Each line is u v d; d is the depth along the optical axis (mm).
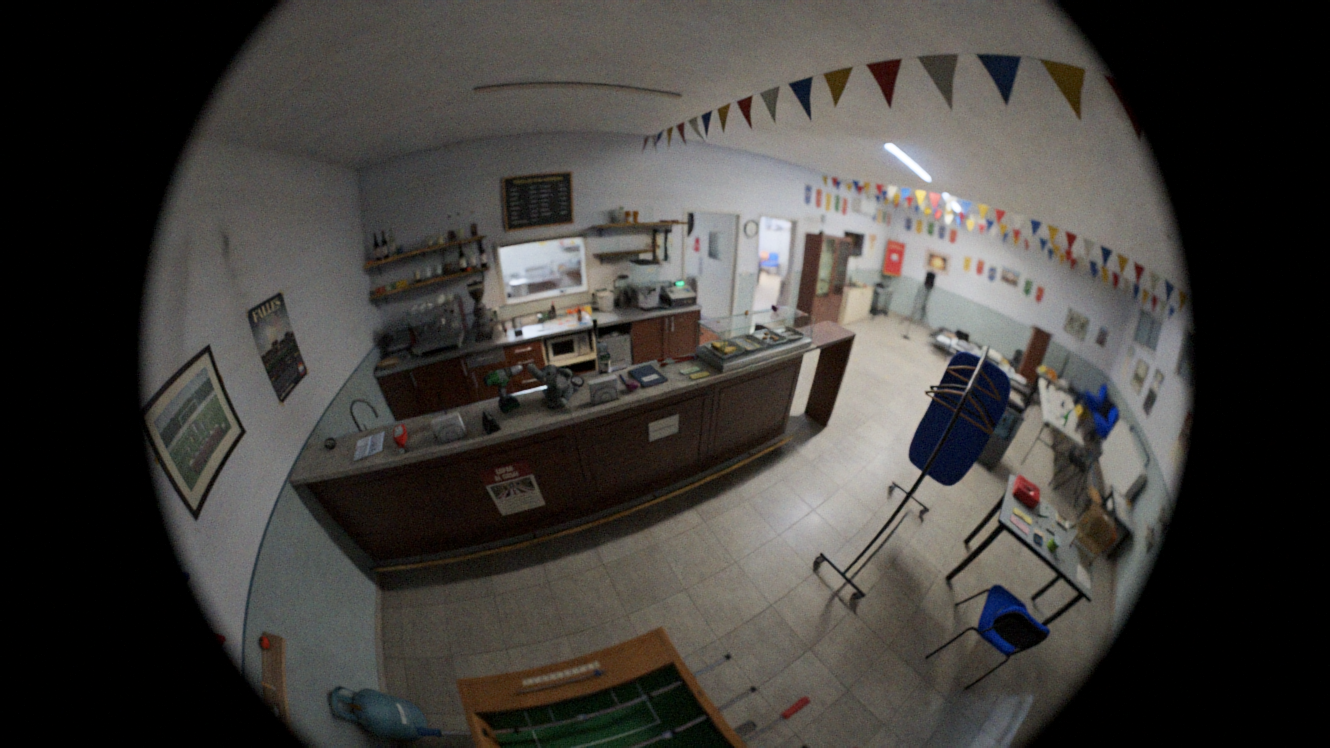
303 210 904
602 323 3112
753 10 658
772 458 2624
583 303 3542
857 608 1275
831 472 2405
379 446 1074
